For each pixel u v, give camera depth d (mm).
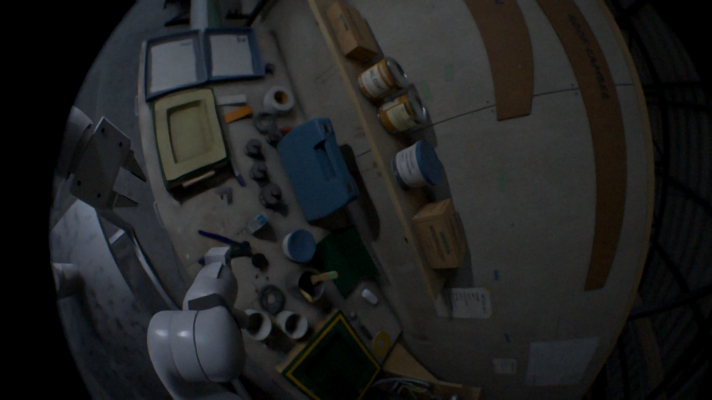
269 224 715
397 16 484
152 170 338
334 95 759
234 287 247
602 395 1873
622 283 507
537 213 621
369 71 488
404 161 581
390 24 512
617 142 357
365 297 1056
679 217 855
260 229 682
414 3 433
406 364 1110
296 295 703
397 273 1082
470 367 1215
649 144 277
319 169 689
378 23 523
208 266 233
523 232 677
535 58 386
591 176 463
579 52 291
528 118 498
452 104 592
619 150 363
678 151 687
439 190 766
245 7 622
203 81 425
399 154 603
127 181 535
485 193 686
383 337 1133
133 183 580
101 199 65
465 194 725
